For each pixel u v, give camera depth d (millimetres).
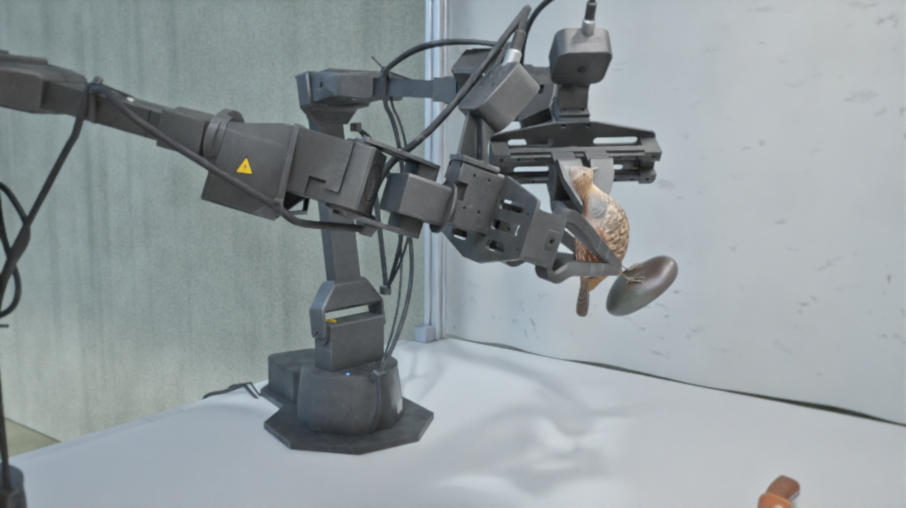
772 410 1203
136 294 2701
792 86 1201
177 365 2609
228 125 601
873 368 1179
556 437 1093
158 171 2560
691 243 1302
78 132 626
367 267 2087
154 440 1071
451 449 1050
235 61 2297
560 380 1333
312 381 1077
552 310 1453
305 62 2138
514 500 911
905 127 1118
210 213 2432
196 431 1103
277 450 1042
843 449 1061
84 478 957
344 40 2051
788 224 1225
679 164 1304
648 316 1365
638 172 783
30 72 620
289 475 969
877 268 1163
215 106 2368
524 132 764
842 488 948
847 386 1209
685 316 1320
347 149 583
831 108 1178
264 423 1109
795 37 1191
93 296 2856
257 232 2319
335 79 1008
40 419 3171
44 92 629
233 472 976
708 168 1274
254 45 2245
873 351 1177
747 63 1228
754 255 1254
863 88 1153
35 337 3126
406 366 1401
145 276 2661
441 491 931
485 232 627
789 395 1252
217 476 965
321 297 1085
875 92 1143
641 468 998
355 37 2029
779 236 1233
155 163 2565
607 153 765
